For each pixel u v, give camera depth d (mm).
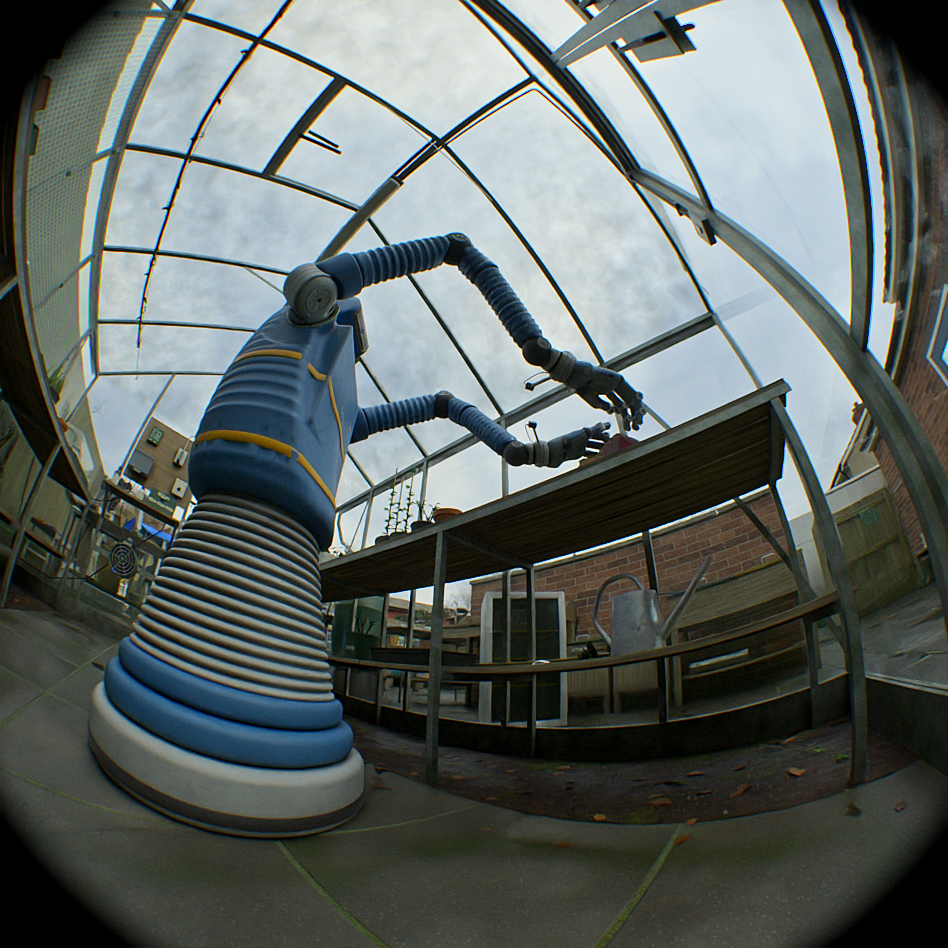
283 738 355
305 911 105
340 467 994
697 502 959
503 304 885
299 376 674
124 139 385
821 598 381
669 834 269
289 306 807
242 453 562
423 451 2309
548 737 994
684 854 200
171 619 372
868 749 178
